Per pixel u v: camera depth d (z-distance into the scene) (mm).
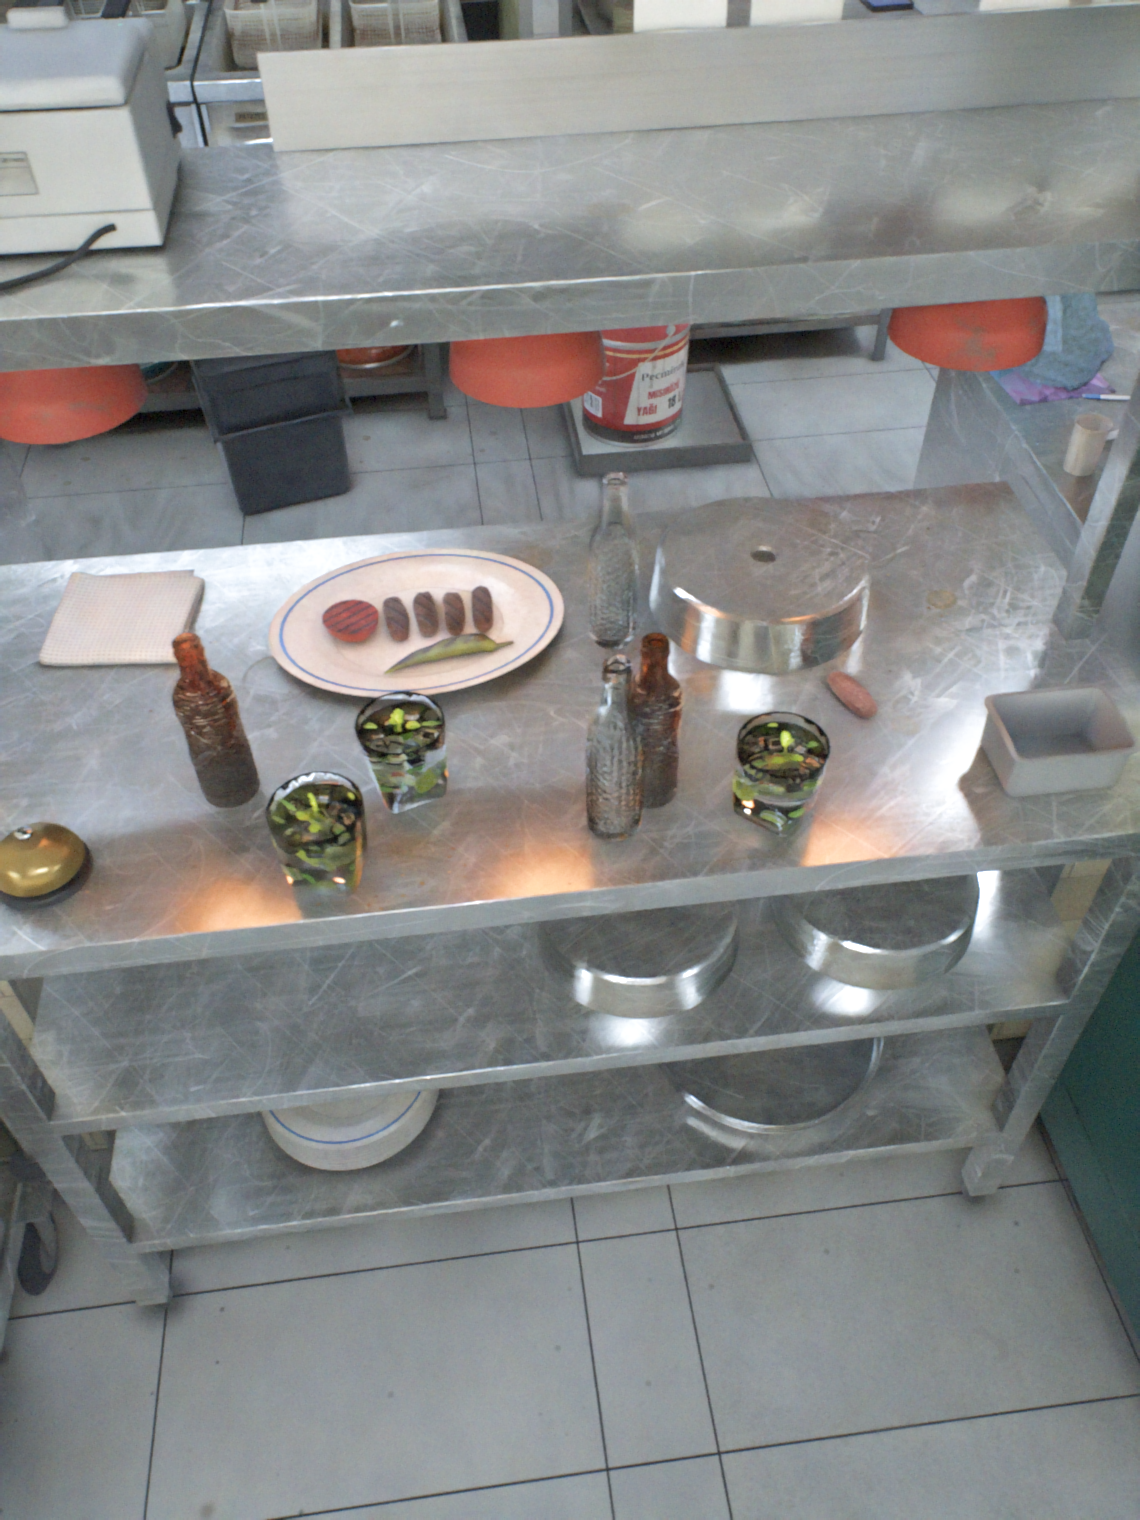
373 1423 1670
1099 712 1258
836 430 3379
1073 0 3647
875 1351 1725
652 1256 1819
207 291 879
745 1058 1760
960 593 1456
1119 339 1912
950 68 1078
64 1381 1713
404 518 3120
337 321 884
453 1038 1437
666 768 1187
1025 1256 1814
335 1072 1409
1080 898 1702
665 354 3086
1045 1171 1903
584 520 1569
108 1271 1816
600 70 1043
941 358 1076
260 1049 1431
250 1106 1398
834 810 1223
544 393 1036
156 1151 1698
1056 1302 1768
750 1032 1438
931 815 1217
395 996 1478
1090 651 1382
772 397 3504
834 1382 1698
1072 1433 1652
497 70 1033
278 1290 1793
